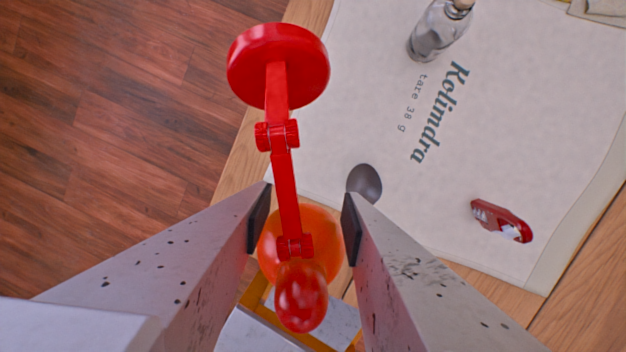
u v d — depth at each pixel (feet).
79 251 4.278
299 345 1.626
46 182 4.200
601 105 0.885
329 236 0.332
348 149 1.011
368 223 0.249
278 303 0.259
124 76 3.812
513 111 0.922
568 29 0.870
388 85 0.965
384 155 0.997
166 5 3.608
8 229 4.407
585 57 0.874
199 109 3.727
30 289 4.500
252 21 3.487
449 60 0.929
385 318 0.166
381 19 0.940
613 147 0.895
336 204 1.041
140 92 3.810
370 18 0.944
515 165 0.942
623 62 0.862
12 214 4.359
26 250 4.412
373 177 0.979
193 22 3.589
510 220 0.758
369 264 0.217
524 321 1.007
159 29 3.661
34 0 3.848
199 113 3.734
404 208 1.009
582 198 0.926
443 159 0.971
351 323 2.946
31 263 4.431
